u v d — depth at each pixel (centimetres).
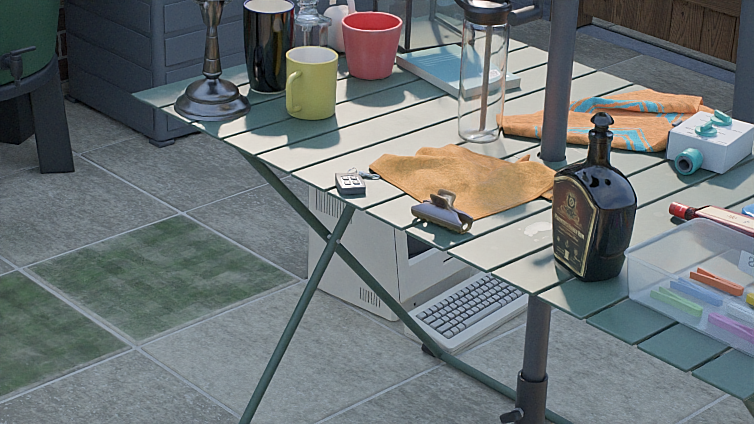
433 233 225.8
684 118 268.2
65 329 347.5
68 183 415.1
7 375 329.6
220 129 257.4
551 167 248.5
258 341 345.2
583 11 535.4
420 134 258.6
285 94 272.7
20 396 323.1
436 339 342.9
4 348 339.6
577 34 532.5
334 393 327.3
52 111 412.3
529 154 246.4
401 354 342.1
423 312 349.1
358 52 277.5
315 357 339.9
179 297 361.4
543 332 264.6
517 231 227.4
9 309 354.7
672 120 267.2
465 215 226.4
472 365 339.0
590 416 322.6
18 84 384.5
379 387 329.9
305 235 391.9
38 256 377.9
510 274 215.3
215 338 345.8
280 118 262.6
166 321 351.5
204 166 427.2
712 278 213.3
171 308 357.2
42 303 357.6
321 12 461.7
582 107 267.5
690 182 245.3
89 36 447.6
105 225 393.7
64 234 388.7
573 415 322.7
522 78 283.9
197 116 260.6
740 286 211.5
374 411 321.7
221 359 338.0
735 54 494.7
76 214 398.8
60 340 343.2
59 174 419.9
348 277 358.4
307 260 380.0
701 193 241.7
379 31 274.9
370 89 276.2
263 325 351.5
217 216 400.0
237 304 359.9
